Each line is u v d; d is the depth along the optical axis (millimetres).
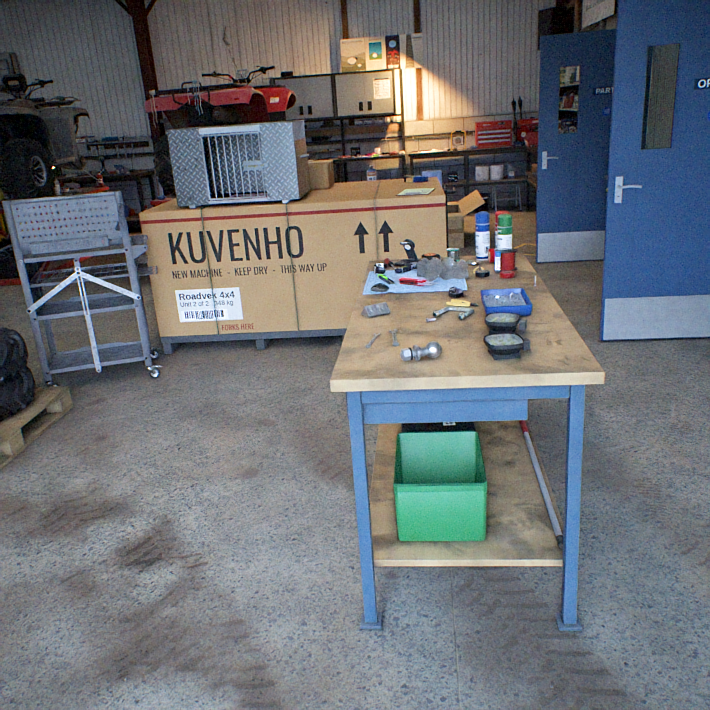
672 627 2196
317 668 2130
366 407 2070
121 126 11054
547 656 2115
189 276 4898
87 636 2337
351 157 10210
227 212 4733
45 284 4278
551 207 6835
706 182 4311
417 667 2107
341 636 2251
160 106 7057
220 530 2873
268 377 4505
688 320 4604
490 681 2039
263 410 4007
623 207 4408
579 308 5475
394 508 2526
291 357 4843
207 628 2330
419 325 2396
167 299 4966
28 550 2838
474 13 10103
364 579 2227
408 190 4924
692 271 4497
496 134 10029
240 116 7520
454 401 2039
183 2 10381
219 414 3996
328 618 2334
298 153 4795
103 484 3312
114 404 4249
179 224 4781
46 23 10643
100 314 6302
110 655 2246
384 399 2023
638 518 2757
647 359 4353
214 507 3046
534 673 2057
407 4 10139
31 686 2149
